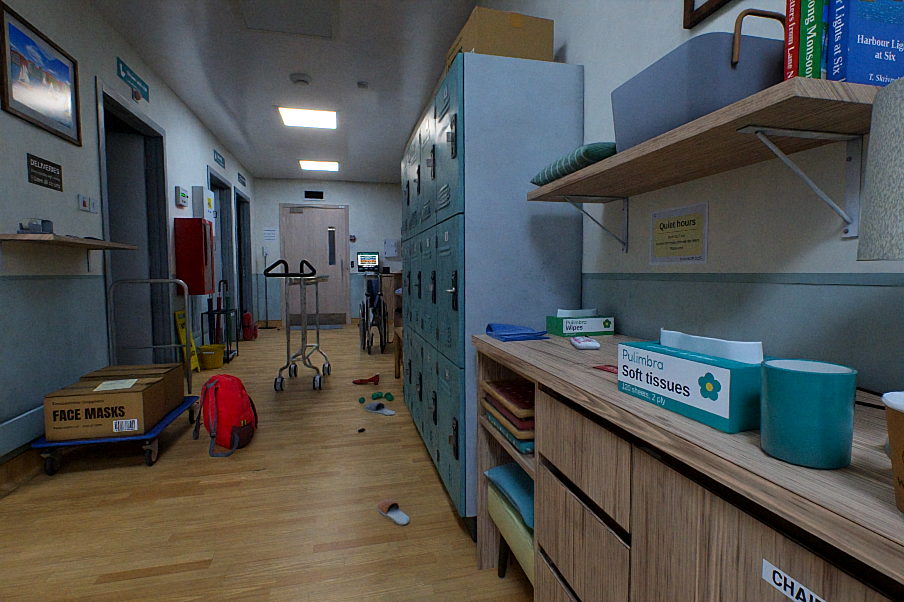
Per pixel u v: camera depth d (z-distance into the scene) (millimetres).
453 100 1570
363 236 8465
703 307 1094
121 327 3852
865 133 746
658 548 611
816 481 426
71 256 2574
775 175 908
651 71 884
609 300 1481
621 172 1030
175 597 1348
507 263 1576
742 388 554
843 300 787
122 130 3912
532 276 1600
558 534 901
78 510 1847
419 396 2371
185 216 4461
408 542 1617
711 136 758
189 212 4580
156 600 1336
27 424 2145
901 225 427
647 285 1294
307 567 1482
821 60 644
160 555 1549
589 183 1157
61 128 2489
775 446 472
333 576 1438
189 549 1582
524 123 1563
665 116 859
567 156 1200
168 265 3969
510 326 1400
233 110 4695
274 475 2158
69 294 2546
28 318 2212
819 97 593
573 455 835
